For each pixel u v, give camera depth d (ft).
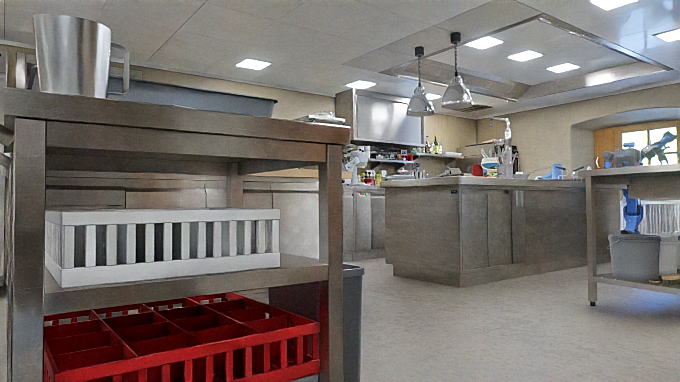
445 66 18.185
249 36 13.450
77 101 2.329
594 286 9.975
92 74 2.555
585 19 12.372
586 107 21.387
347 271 3.875
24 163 2.225
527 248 13.906
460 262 12.093
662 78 18.371
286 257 3.679
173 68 16.382
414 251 13.440
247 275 2.899
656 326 8.334
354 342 3.932
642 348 7.093
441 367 6.336
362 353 6.950
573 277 13.804
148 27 12.714
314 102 19.889
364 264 17.077
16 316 2.190
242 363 3.350
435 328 8.305
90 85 2.547
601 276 9.925
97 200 7.109
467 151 24.591
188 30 12.953
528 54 16.962
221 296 4.569
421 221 13.228
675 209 18.240
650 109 19.361
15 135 2.210
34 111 2.221
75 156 3.915
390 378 5.951
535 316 9.126
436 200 12.779
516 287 12.248
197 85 16.895
